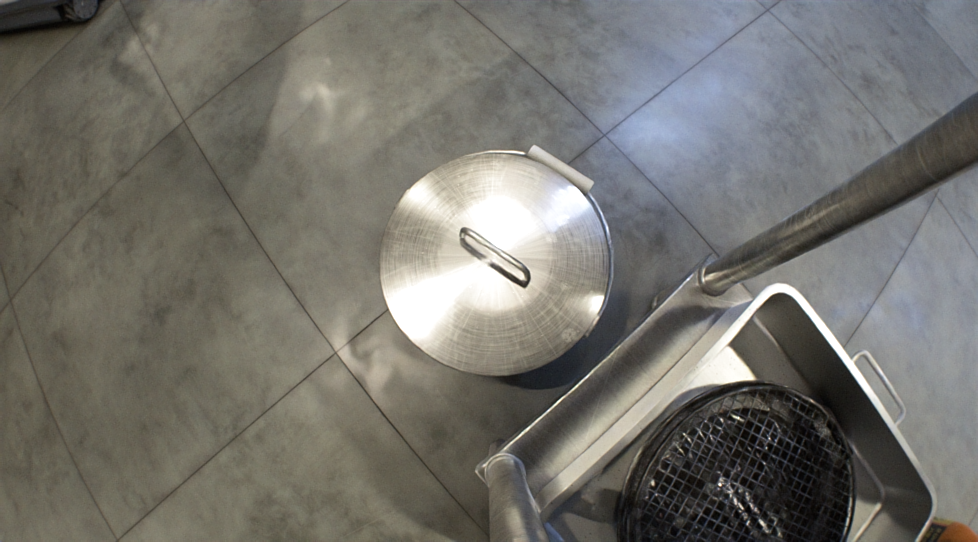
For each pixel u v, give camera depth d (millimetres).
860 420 471
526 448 522
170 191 810
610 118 842
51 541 640
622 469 513
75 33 928
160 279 769
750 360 541
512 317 524
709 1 921
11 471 669
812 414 477
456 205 554
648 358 545
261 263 777
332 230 790
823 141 841
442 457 707
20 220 800
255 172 817
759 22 912
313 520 679
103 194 811
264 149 827
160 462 693
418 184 567
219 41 894
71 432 697
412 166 817
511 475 414
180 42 898
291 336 748
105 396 717
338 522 680
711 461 488
